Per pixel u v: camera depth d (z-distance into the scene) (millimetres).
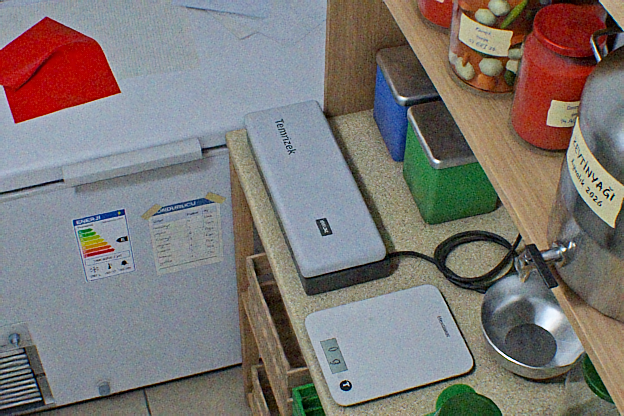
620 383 999
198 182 2033
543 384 1510
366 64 1820
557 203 1070
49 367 2318
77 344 2287
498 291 1556
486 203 1714
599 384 1269
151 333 2341
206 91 2006
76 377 2377
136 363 2408
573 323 1061
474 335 1570
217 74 2040
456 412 1296
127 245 2101
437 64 1319
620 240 972
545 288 1571
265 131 1754
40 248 2028
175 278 2225
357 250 1582
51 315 2187
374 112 1871
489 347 1490
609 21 1325
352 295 1618
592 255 1015
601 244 994
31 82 2017
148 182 1990
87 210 1993
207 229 2141
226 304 2348
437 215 1701
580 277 1048
